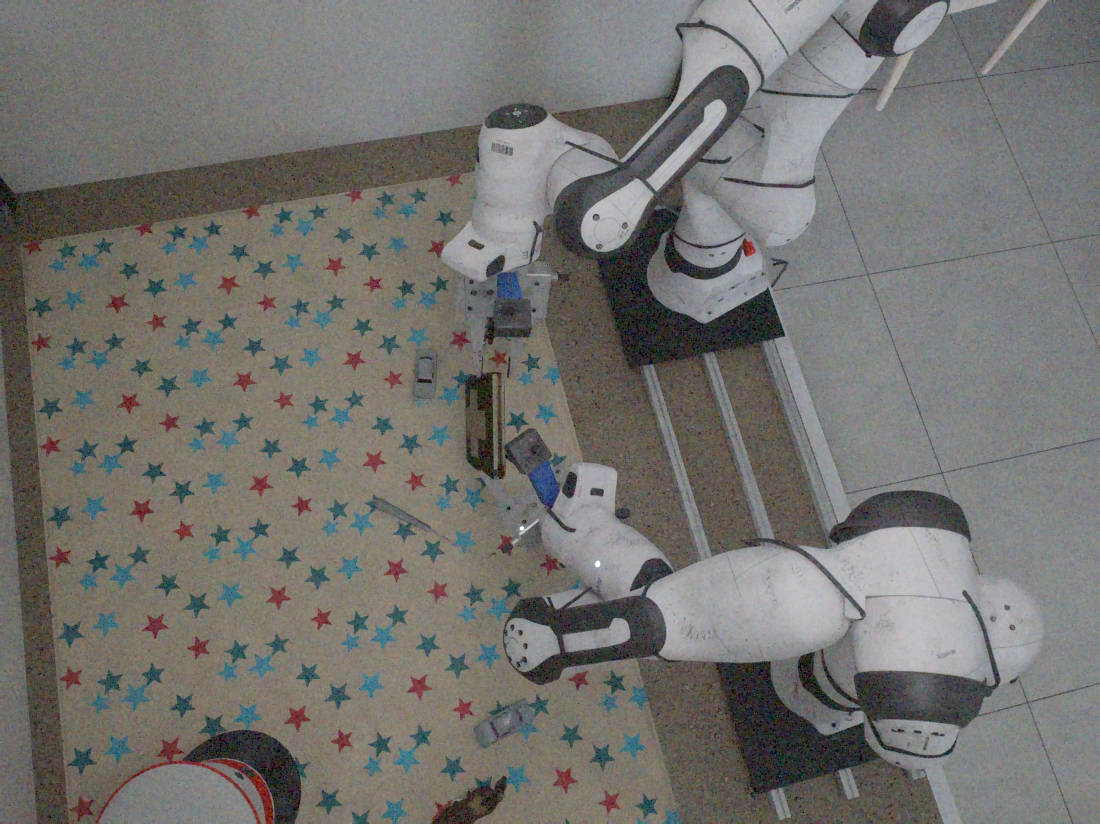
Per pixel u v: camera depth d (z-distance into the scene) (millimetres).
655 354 1554
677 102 950
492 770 1337
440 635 1392
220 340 1510
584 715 1375
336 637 1375
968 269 2577
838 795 1375
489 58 1535
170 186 1594
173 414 1462
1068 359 2515
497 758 1343
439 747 1340
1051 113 2792
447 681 1371
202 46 1354
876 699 760
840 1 955
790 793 1369
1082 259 2628
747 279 1573
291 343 1521
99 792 1276
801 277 2514
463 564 1430
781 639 794
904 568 776
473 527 1451
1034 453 2410
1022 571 2300
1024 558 2311
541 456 1083
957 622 754
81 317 1499
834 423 2380
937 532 786
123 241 1550
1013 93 2803
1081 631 2264
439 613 1402
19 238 1534
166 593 1371
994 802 2109
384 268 1583
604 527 1049
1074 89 2833
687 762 1369
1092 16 2940
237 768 1241
